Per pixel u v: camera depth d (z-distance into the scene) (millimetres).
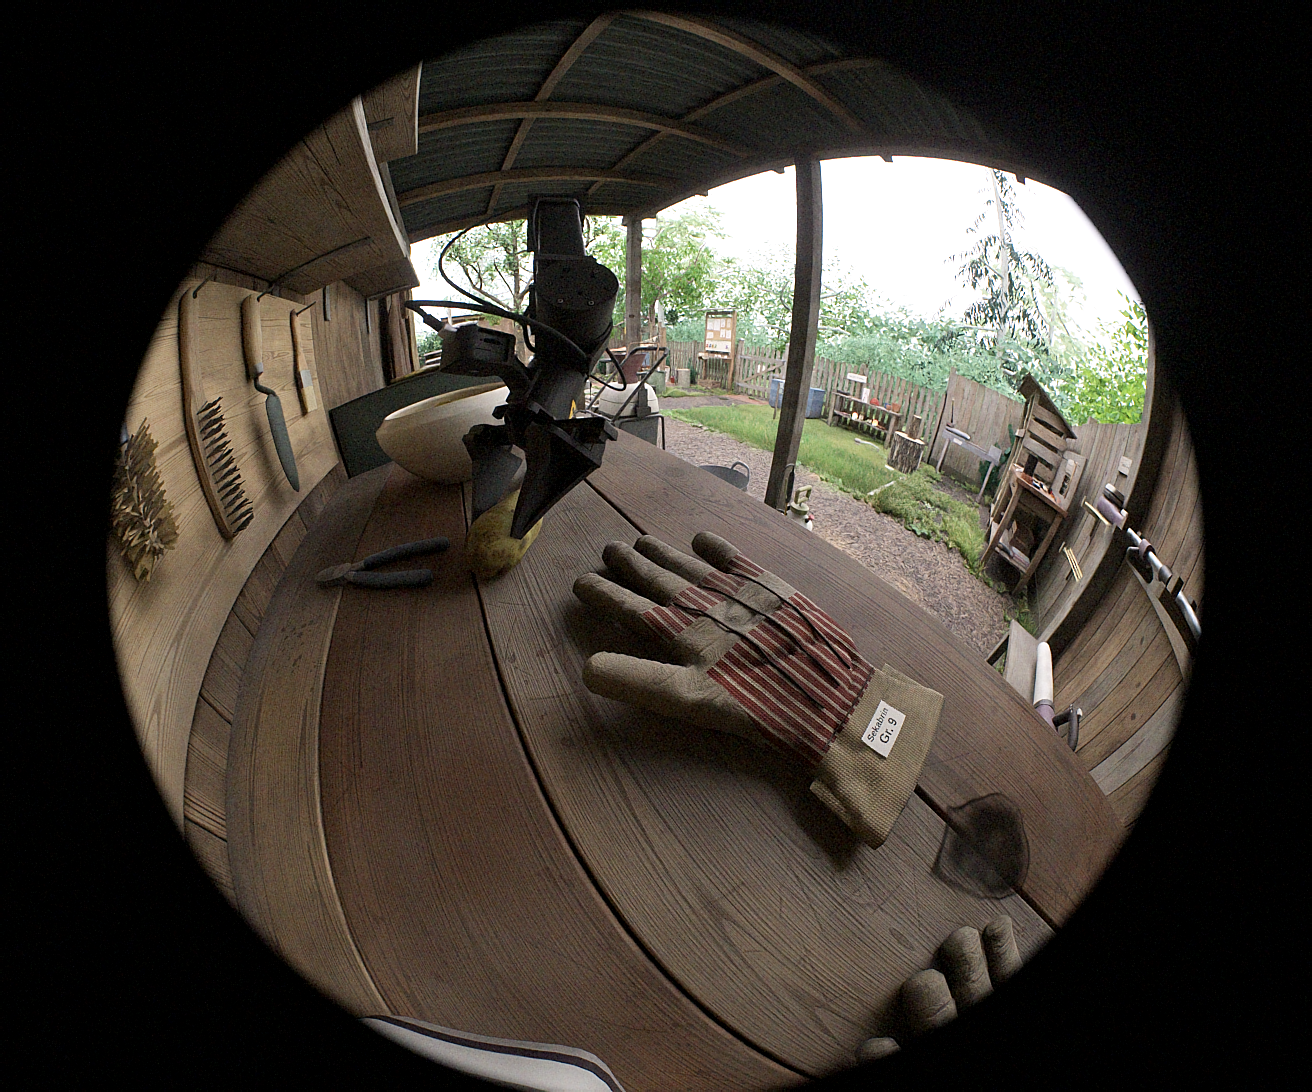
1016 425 2102
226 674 81
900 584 1490
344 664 152
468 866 79
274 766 68
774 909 70
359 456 499
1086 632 333
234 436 108
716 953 56
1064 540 922
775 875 84
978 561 1687
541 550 268
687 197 1186
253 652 126
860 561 1658
